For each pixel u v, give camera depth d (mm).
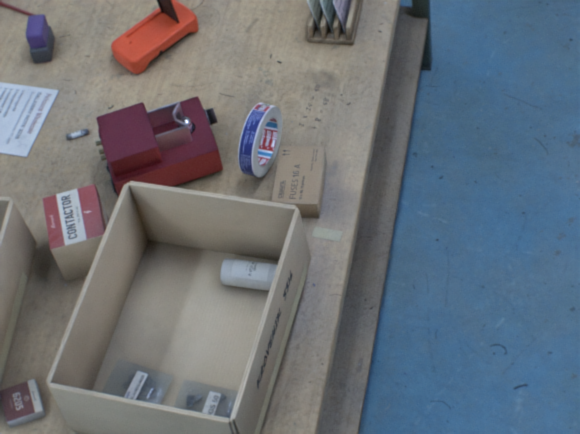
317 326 1843
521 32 3259
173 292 1898
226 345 1836
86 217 1888
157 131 2008
